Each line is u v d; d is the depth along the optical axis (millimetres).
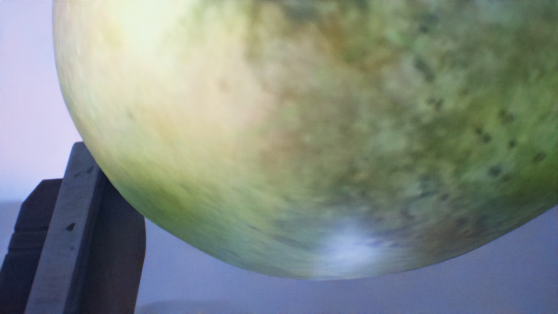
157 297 293
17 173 313
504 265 272
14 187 312
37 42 322
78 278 152
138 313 293
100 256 160
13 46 324
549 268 269
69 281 152
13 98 320
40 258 156
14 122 317
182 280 292
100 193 165
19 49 323
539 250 271
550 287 268
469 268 274
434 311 274
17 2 328
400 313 276
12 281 159
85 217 161
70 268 154
